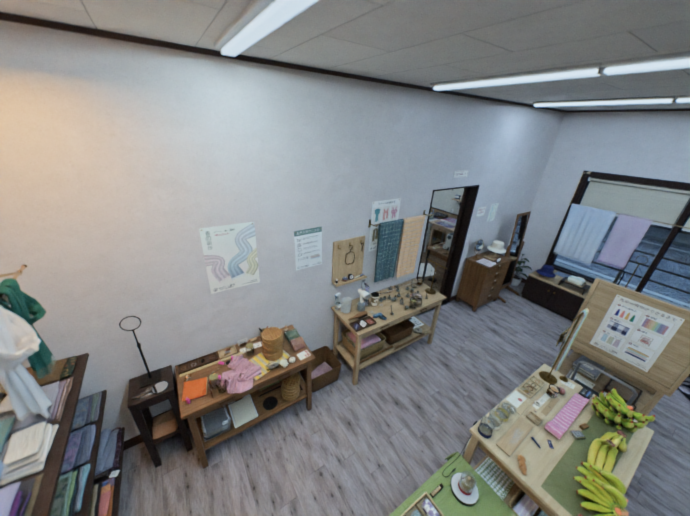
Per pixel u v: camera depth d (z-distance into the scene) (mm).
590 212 4208
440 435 2675
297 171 2322
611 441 1780
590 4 891
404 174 3018
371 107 2474
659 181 3746
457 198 6227
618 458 1866
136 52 1535
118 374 2161
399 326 3744
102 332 1984
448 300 4754
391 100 2561
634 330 2471
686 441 2745
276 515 2076
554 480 1727
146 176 1773
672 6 882
